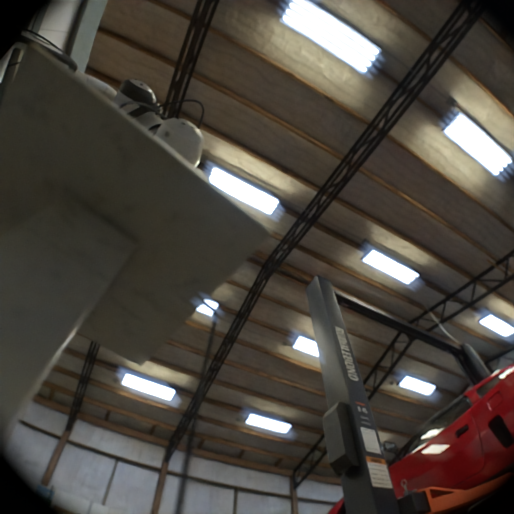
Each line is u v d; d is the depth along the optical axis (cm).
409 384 728.1
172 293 39.9
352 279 608.3
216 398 696.8
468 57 318.8
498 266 516.7
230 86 383.2
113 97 79.4
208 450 752.2
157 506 578.6
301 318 651.9
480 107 355.6
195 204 33.3
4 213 33.6
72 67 67.3
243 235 35.4
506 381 198.7
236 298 618.6
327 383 270.6
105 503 539.1
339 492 820.7
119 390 654.3
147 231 35.1
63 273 25.3
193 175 31.6
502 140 379.4
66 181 31.7
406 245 531.6
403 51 329.0
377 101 373.2
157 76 381.2
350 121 397.0
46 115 28.0
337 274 602.1
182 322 42.7
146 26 339.2
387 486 179.8
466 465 191.0
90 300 25.6
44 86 26.5
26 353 18.7
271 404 720.8
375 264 546.9
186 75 378.5
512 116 343.2
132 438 684.3
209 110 408.3
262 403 716.8
